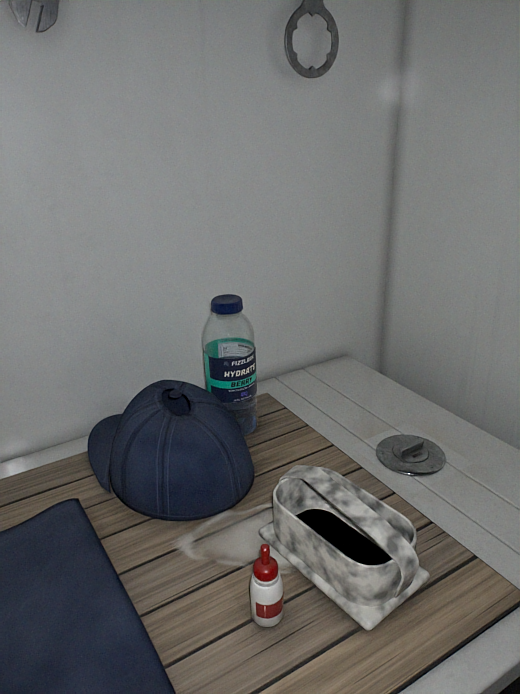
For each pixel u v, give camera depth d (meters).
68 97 0.640
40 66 0.615
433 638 0.479
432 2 0.793
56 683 0.431
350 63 0.820
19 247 0.669
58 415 0.773
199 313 0.835
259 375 0.940
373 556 0.549
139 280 0.765
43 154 0.647
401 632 0.485
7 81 0.604
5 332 0.696
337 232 0.919
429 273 0.923
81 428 0.799
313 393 0.896
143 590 0.537
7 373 0.715
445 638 0.479
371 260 0.982
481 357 0.870
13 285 0.681
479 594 0.520
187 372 0.861
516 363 0.816
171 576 0.552
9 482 0.698
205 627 0.497
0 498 0.670
